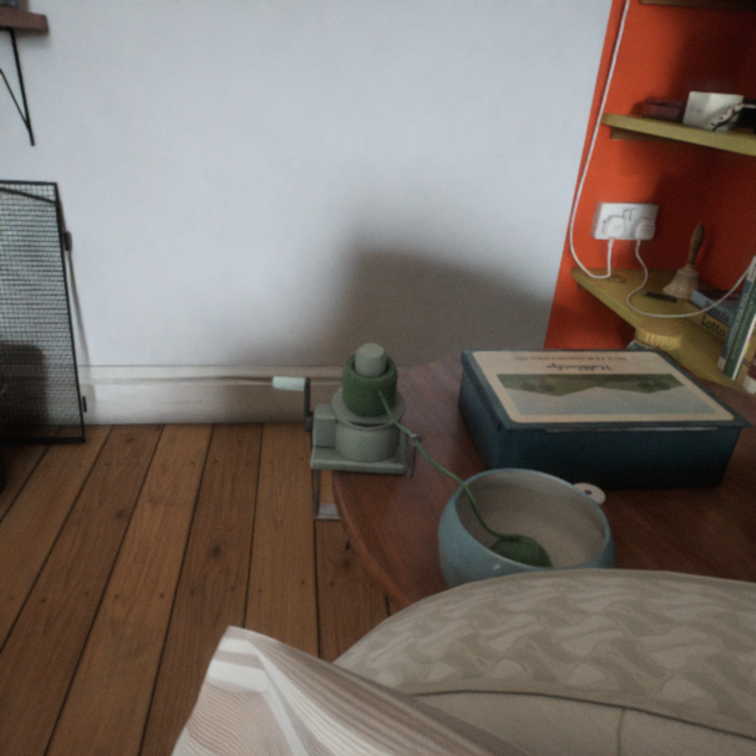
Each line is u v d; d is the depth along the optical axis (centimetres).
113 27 123.2
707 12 134.5
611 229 148.6
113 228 140.8
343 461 60.4
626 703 19.4
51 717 90.2
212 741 14.0
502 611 25.5
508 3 129.3
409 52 131.4
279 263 148.9
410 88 134.6
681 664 19.9
